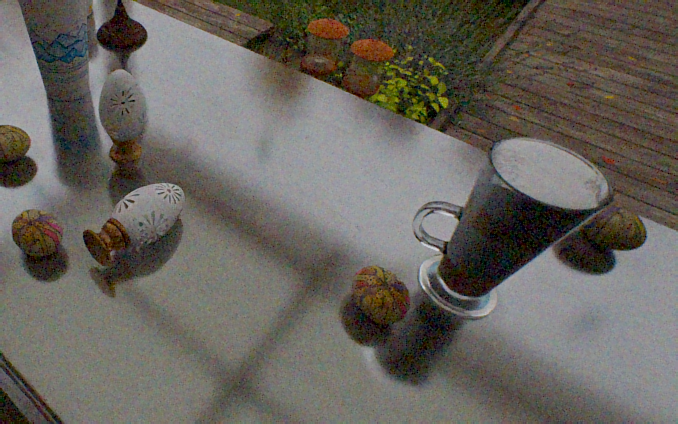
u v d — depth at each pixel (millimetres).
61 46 588
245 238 487
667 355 404
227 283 448
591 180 335
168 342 406
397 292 394
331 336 411
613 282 455
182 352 399
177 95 666
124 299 435
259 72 711
